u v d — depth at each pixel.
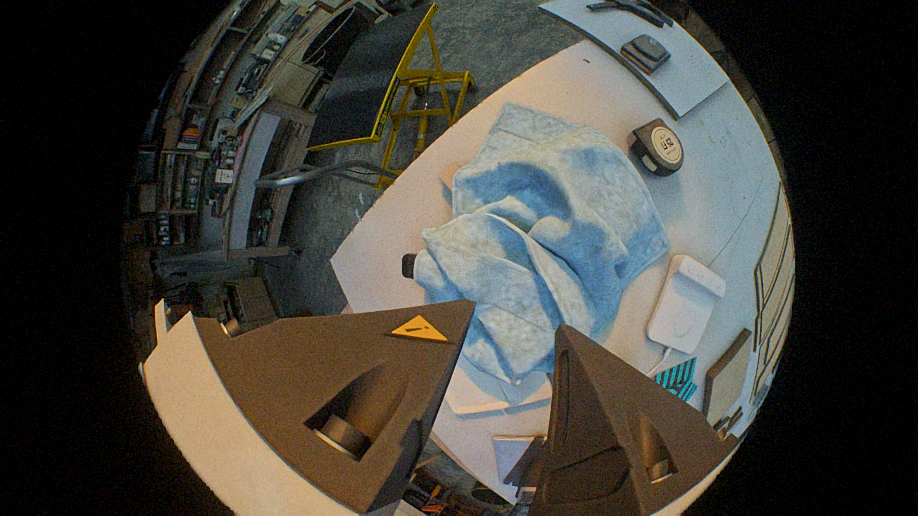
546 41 0.817
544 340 0.228
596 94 0.224
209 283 1.670
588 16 0.171
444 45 1.086
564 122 0.249
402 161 1.239
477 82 1.023
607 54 0.196
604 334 0.247
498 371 0.265
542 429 0.282
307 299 1.770
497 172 0.246
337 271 0.444
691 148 0.161
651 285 0.217
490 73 0.987
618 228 0.197
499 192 0.272
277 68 0.699
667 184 0.195
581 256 0.214
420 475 1.405
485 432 0.324
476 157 0.303
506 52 0.930
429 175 0.341
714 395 0.104
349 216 1.441
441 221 0.336
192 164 0.765
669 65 0.125
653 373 0.207
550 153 0.196
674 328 0.188
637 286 0.227
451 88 1.089
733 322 0.122
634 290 0.229
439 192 0.335
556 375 0.052
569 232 0.194
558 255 0.239
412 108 1.201
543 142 0.261
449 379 0.050
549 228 0.214
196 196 0.936
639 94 0.190
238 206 0.966
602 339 0.248
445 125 1.117
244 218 1.065
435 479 1.339
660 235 0.197
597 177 0.202
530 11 0.799
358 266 0.414
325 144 0.621
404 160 1.233
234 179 0.829
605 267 0.193
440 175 0.312
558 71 0.242
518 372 0.239
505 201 0.246
